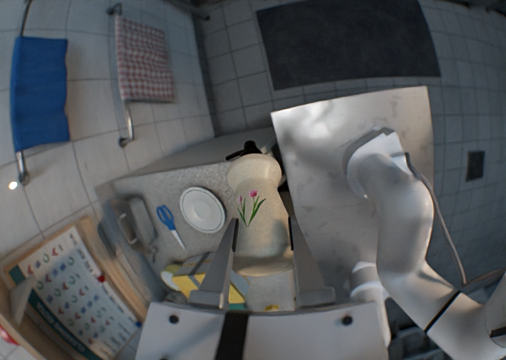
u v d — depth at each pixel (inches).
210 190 16.33
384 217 7.95
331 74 40.18
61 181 14.07
